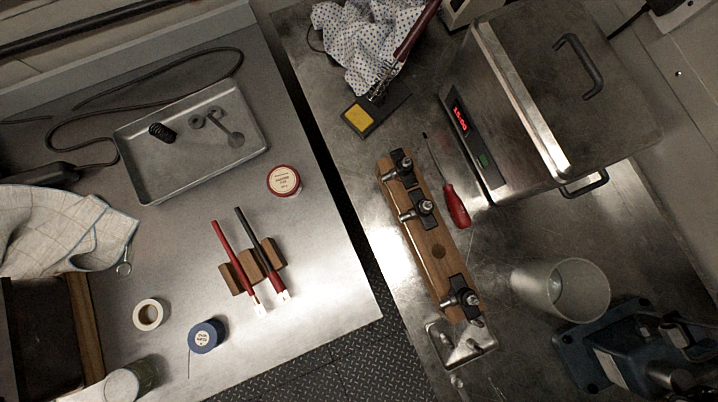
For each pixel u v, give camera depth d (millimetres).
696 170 479
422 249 488
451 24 630
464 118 541
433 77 634
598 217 583
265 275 539
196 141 609
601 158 389
